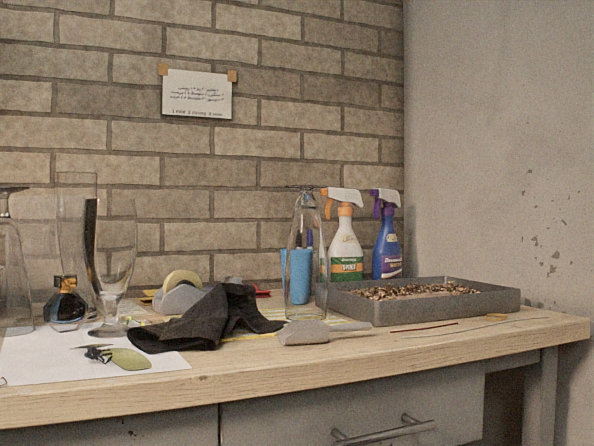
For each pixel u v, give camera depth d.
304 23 1.270
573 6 0.936
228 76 1.181
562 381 0.963
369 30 1.350
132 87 1.100
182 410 0.601
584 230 0.927
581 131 0.930
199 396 0.588
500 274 1.106
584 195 0.927
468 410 0.789
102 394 0.543
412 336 0.763
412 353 0.714
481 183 1.155
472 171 1.179
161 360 0.639
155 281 1.127
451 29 1.232
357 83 1.336
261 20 1.223
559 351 0.971
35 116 1.019
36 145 1.021
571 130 0.949
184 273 0.946
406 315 0.851
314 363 0.650
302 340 0.717
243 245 1.212
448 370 0.770
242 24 1.203
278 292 1.180
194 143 1.160
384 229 1.262
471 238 1.183
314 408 0.675
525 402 0.918
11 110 1.000
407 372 0.712
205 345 0.701
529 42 1.030
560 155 0.972
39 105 1.022
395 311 0.842
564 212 0.965
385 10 1.371
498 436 1.102
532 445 0.900
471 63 1.176
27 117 1.013
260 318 0.866
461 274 1.211
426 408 0.753
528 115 1.038
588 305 0.918
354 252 1.213
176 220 1.145
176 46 1.139
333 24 1.305
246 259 1.216
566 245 0.961
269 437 0.648
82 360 0.629
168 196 1.137
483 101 1.146
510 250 1.082
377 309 0.831
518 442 1.053
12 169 1.003
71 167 1.051
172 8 1.133
